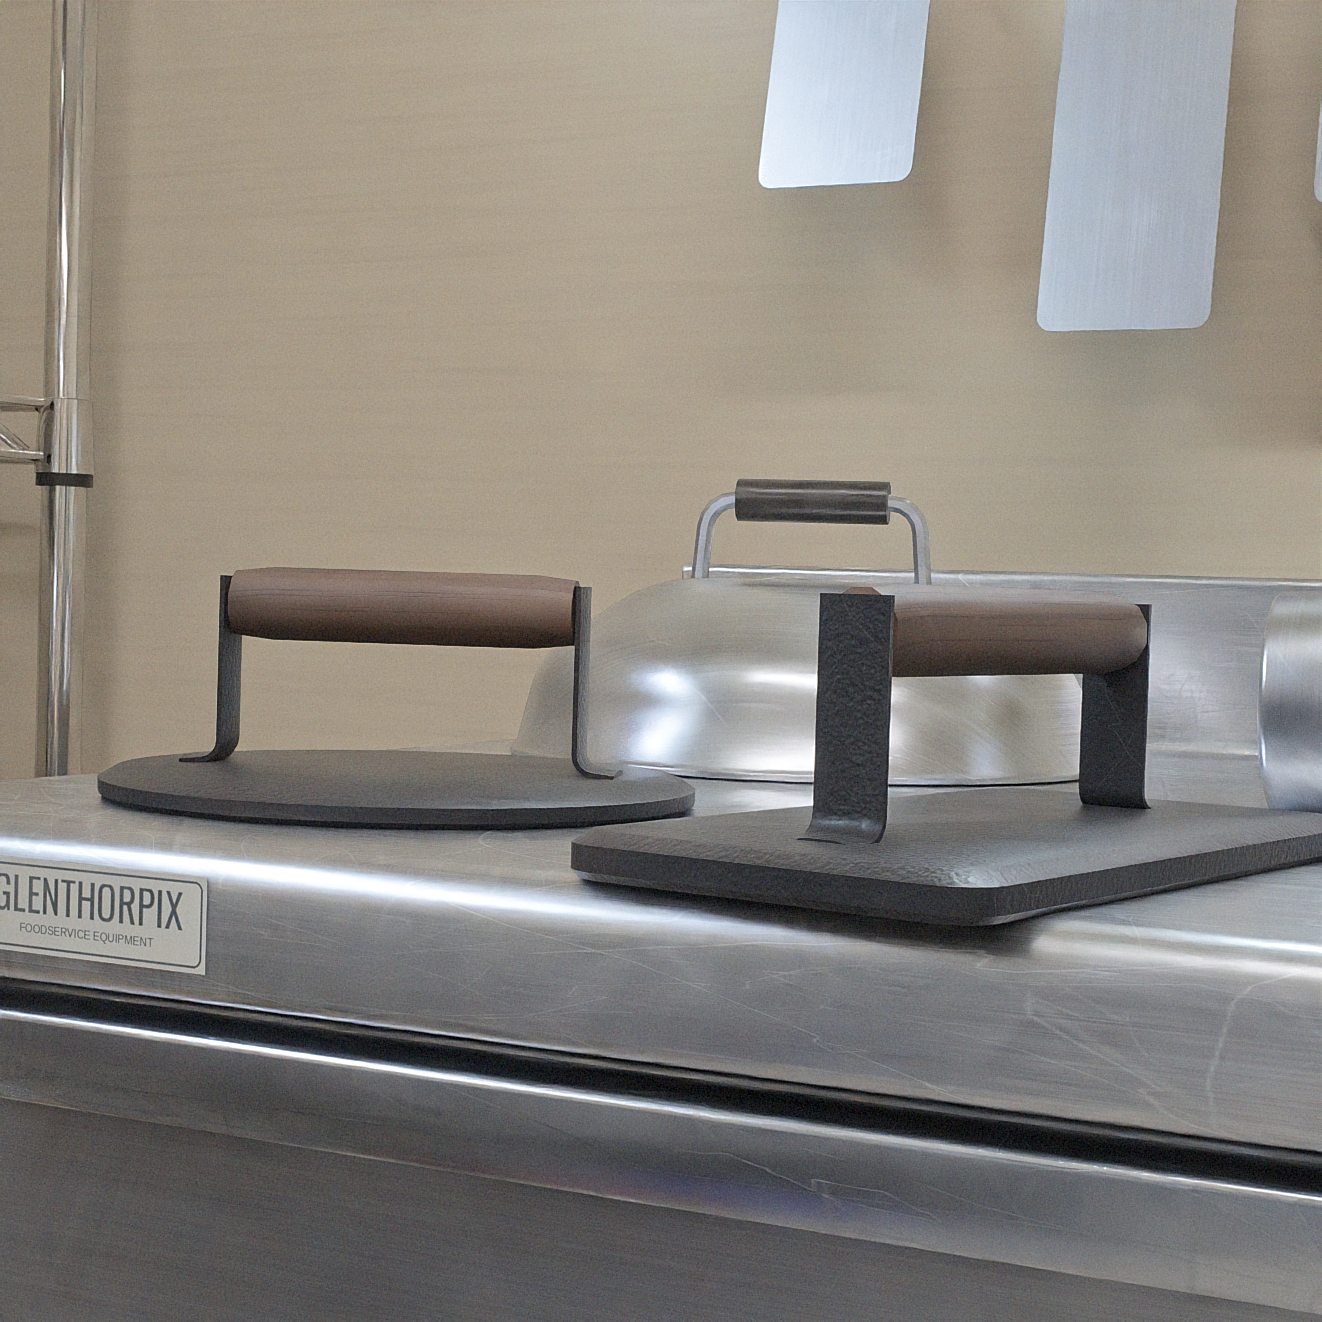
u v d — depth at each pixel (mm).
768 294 1153
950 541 1113
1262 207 1044
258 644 1296
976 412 1106
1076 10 1025
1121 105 1009
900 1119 509
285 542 1287
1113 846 527
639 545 1188
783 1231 536
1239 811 630
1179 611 1037
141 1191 620
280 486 1287
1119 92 1010
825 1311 531
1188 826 582
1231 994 460
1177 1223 468
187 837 587
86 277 1279
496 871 544
